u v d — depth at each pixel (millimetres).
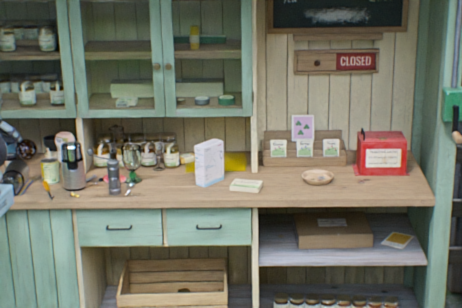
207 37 3879
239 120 4100
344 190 3662
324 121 4094
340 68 3993
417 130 4060
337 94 4048
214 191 3675
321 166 3937
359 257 3797
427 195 3597
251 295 4289
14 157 3954
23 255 3731
